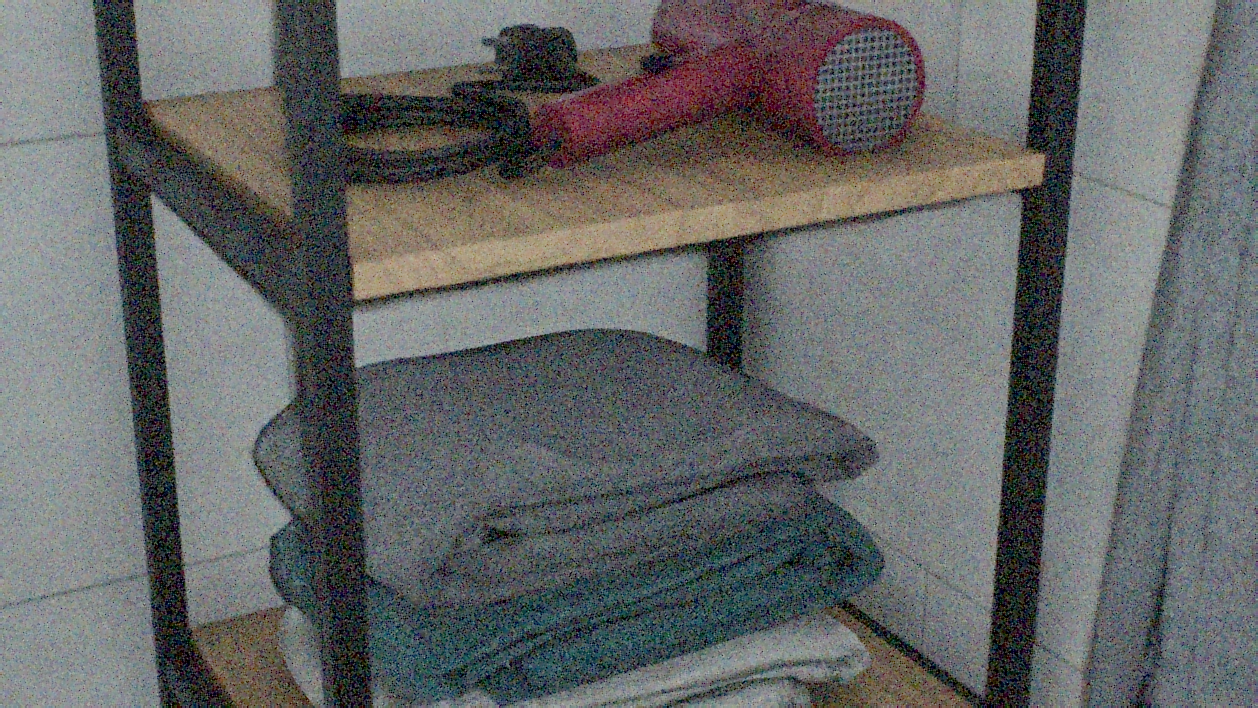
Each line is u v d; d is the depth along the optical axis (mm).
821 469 1164
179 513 1302
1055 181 1086
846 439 1165
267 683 1251
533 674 1092
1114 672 977
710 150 1083
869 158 1067
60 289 1216
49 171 1190
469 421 1108
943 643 1309
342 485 930
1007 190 1073
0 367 1213
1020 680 1200
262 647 1294
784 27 1079
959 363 1240
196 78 1216
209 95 1204
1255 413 837
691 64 1069
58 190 1196
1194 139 851
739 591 1165
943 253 1236
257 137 1109
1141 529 894
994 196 1181
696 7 1170
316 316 896
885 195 1032
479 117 1116
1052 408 1140
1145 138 1059
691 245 1433
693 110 1065
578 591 1106
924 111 1228
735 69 1079
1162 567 917
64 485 1257
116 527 1284
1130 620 943
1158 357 867
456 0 1283
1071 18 1055
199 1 1202
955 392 1249
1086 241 1115
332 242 888
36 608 1274
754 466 1134
